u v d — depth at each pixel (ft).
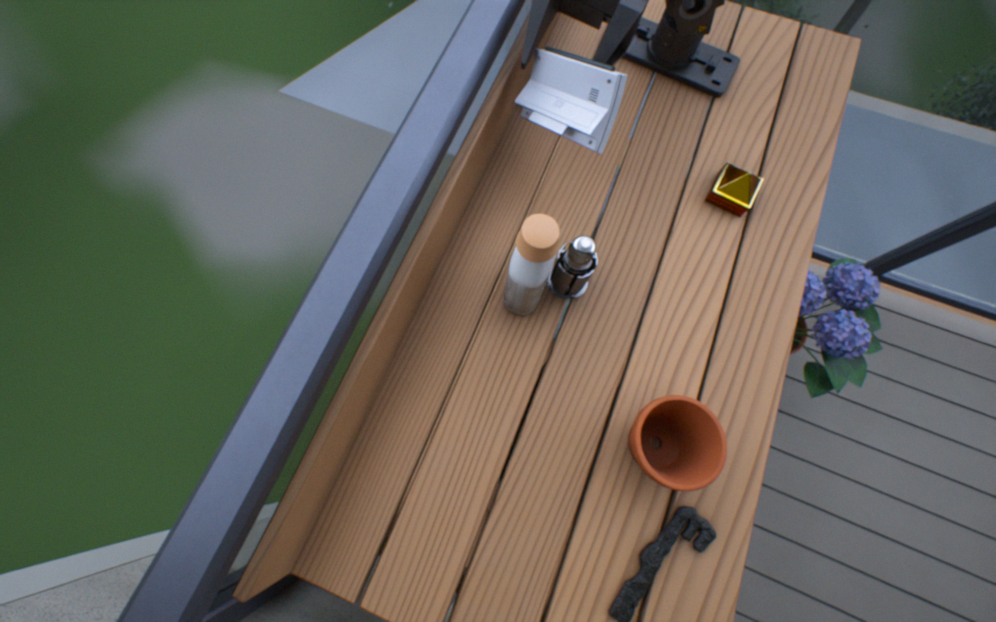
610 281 1.946
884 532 3.806
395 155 1.570
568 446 1.742
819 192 2.086
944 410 4.110
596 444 1.745
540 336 1.871
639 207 2.054
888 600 3.662
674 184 2.092
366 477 1.702
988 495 3.914
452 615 1.572
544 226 1.399
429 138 1.592
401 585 1.597
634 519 1.667
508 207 2.048
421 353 1.846
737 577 1.614
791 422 4.063
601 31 2.361
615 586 1.602
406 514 1.665
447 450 1.734
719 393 1.808
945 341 4.300
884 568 3.728
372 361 1.576
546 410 1.782
